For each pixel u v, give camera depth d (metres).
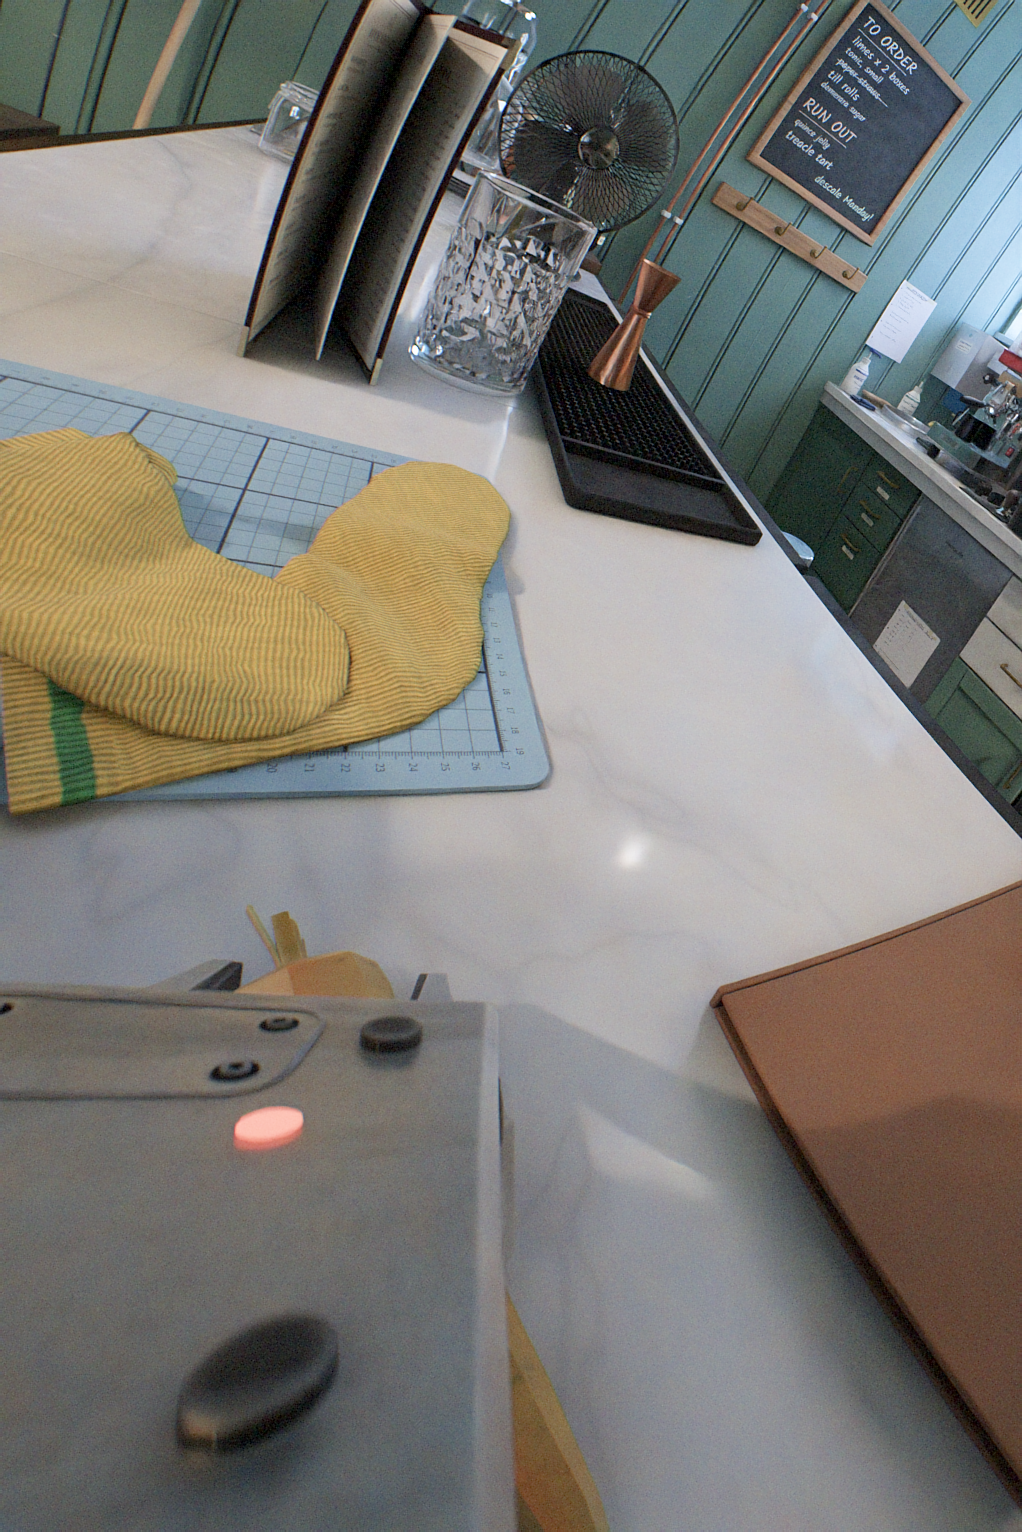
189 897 0.071
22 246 0.124
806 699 0.316
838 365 2.311
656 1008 0.132
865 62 1.639
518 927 0.125
